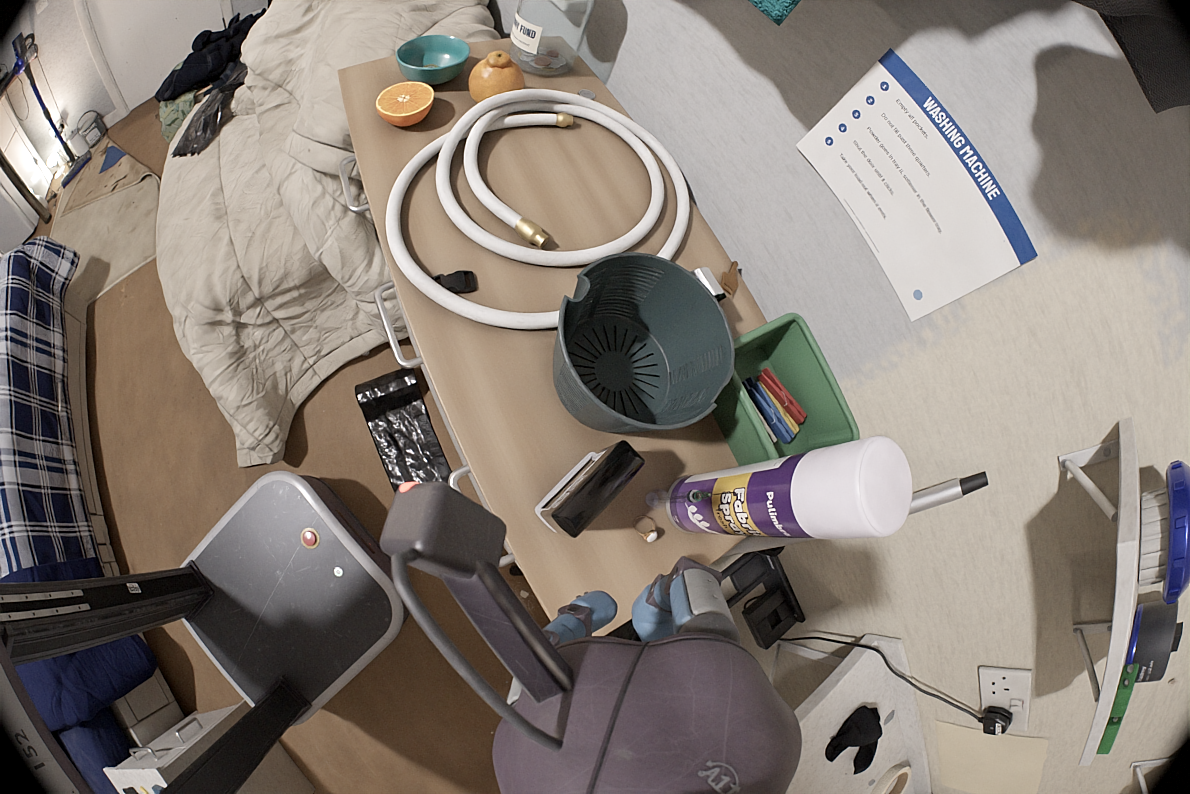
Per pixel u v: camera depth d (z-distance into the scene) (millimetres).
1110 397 156
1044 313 203
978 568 312
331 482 1007
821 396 411
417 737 850
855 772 375
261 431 840
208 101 683
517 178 432
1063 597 204
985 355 267
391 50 508
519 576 1093
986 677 288
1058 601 209
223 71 900
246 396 809
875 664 459
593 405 287
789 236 420
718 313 328
